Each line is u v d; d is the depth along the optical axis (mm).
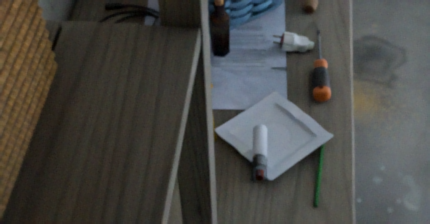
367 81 2618
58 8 1505
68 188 550
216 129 1307
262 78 1411
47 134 587
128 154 570
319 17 1528
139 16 1551
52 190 549
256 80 1408
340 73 1415
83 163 566
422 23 2818
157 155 568
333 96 1374
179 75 627
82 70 636
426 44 2737
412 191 2288
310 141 1288
